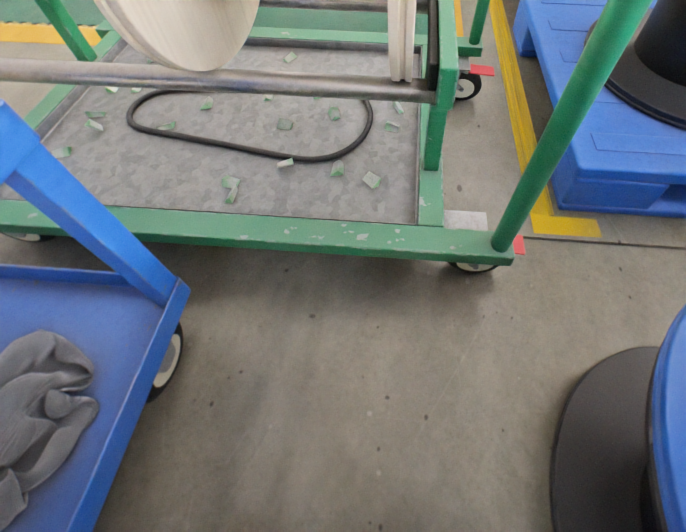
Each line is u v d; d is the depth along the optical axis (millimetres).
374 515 484
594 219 765
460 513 486
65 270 520
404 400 564
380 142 727
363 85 528
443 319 638
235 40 602
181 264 696
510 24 1232
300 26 1204
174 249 715
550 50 902
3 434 410
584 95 335
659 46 785
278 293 664
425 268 695
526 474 511
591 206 762
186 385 574
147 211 596
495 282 680
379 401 563
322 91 532
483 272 692
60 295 536
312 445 529
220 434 536
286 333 622
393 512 486
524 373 588
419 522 481
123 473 509
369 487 501
